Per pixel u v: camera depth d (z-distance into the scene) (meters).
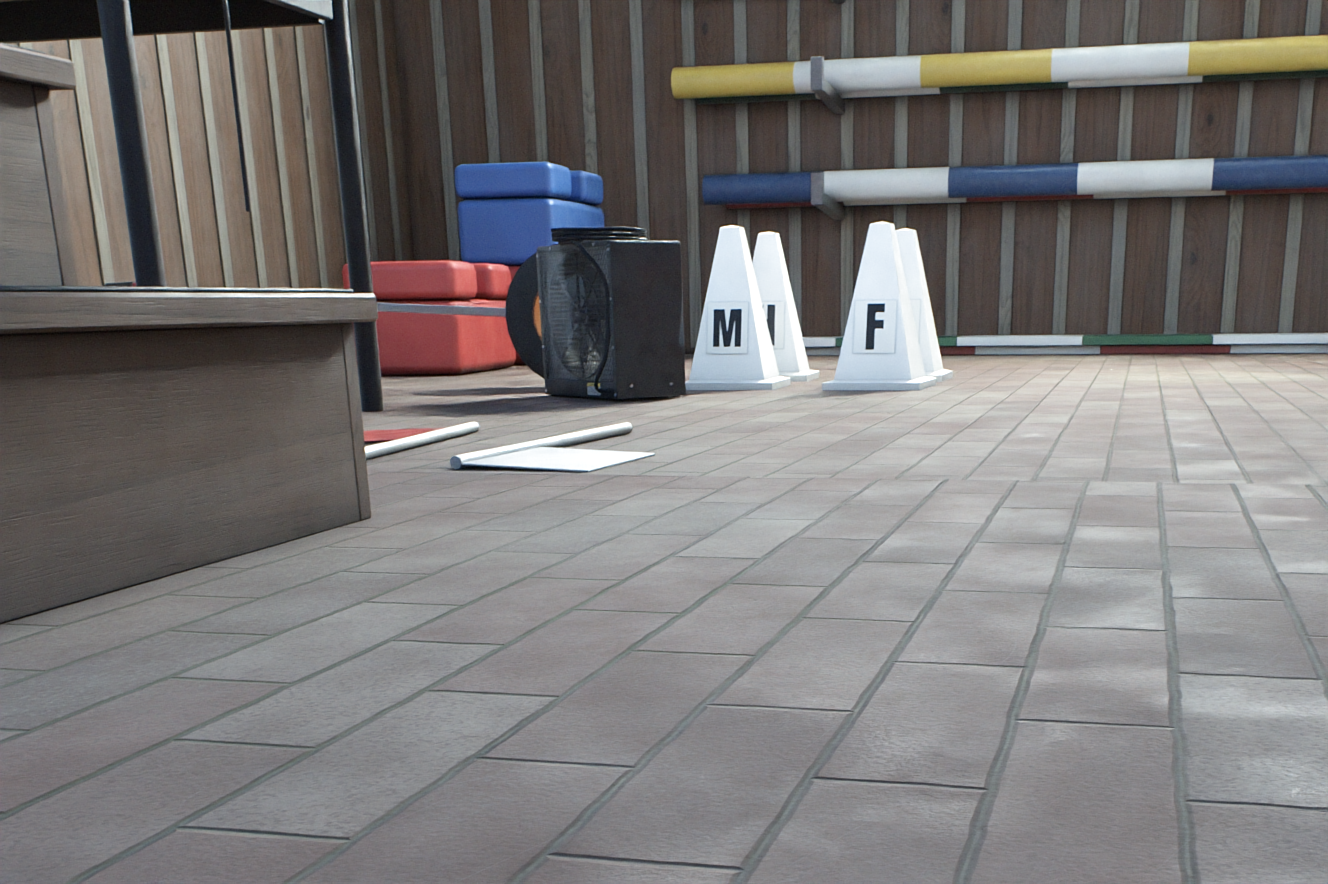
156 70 4.162
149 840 0.538
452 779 0.603
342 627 0.892
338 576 1.061
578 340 2.968
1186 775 0.596
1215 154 4.953
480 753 0.638
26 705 0.725
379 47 5.331
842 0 5.040
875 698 0.717
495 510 1.390
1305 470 1.623
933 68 4.890
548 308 3.042
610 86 5.335
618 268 2.824
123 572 1.020
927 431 2.161
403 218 5.592
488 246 4.582
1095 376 3.597
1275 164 4.750
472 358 4.102
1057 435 2.072
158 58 4.162
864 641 0.837
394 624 0.898
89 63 3.899
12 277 1.268
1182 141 4.958
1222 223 5.012
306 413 1.233
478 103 5.461
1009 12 4.960
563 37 5.321
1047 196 5.039
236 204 4.564
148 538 1.044
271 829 0.548
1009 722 0.674
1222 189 4.833
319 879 0.500
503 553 1.149
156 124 4.176
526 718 0.691
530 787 0.592
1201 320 5.119
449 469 1.743
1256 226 4.991
